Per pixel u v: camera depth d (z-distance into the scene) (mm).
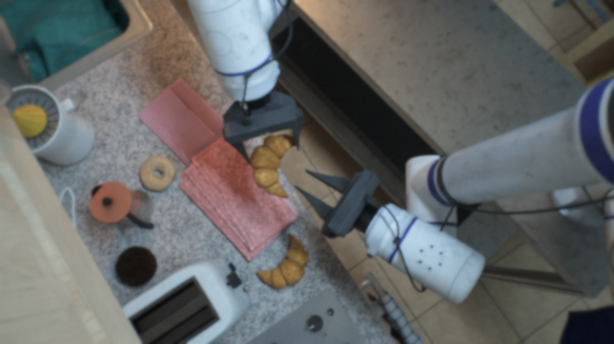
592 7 2034
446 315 1967
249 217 1079
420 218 893
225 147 1102
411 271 780
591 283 1072
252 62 704
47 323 400
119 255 1068
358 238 2016
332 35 1165
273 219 1078
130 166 1135
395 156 1822
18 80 1271
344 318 1076
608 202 914
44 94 998
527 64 1159
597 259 1081
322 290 1092
